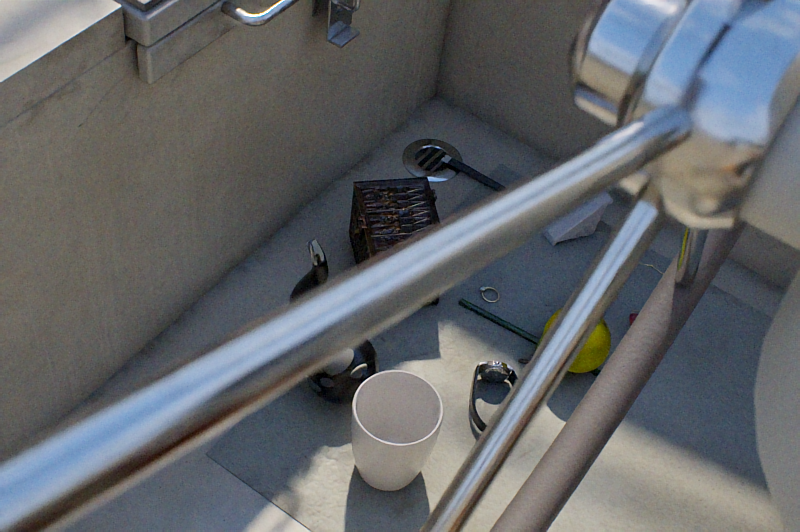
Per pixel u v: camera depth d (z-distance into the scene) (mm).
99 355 1116
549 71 1342
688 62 325
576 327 380
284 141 1202
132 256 1071
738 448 1183
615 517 1117
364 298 213
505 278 1293
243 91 1082
